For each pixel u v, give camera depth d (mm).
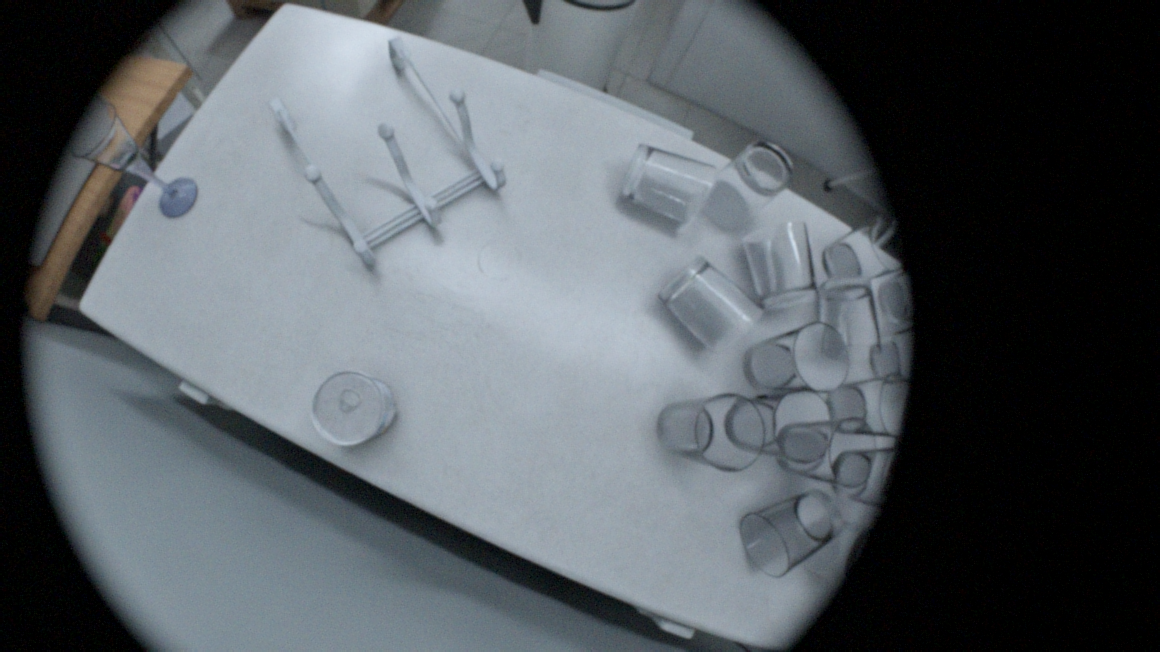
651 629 651
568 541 437
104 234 967
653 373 470
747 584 423
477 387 470
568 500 446
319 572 400
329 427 394
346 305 489
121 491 342
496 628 449
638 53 1571
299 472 669
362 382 402
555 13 1007
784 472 446
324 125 537
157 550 296
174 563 293
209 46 1621
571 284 491
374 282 494
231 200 518
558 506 445
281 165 527
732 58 1254
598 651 489
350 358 478
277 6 1502
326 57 561
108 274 503
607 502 445
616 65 1558
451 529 758
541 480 450
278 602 319
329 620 329
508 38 1587
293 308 490
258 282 496
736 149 1483
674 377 469
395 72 553
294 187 520
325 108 543
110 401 520
